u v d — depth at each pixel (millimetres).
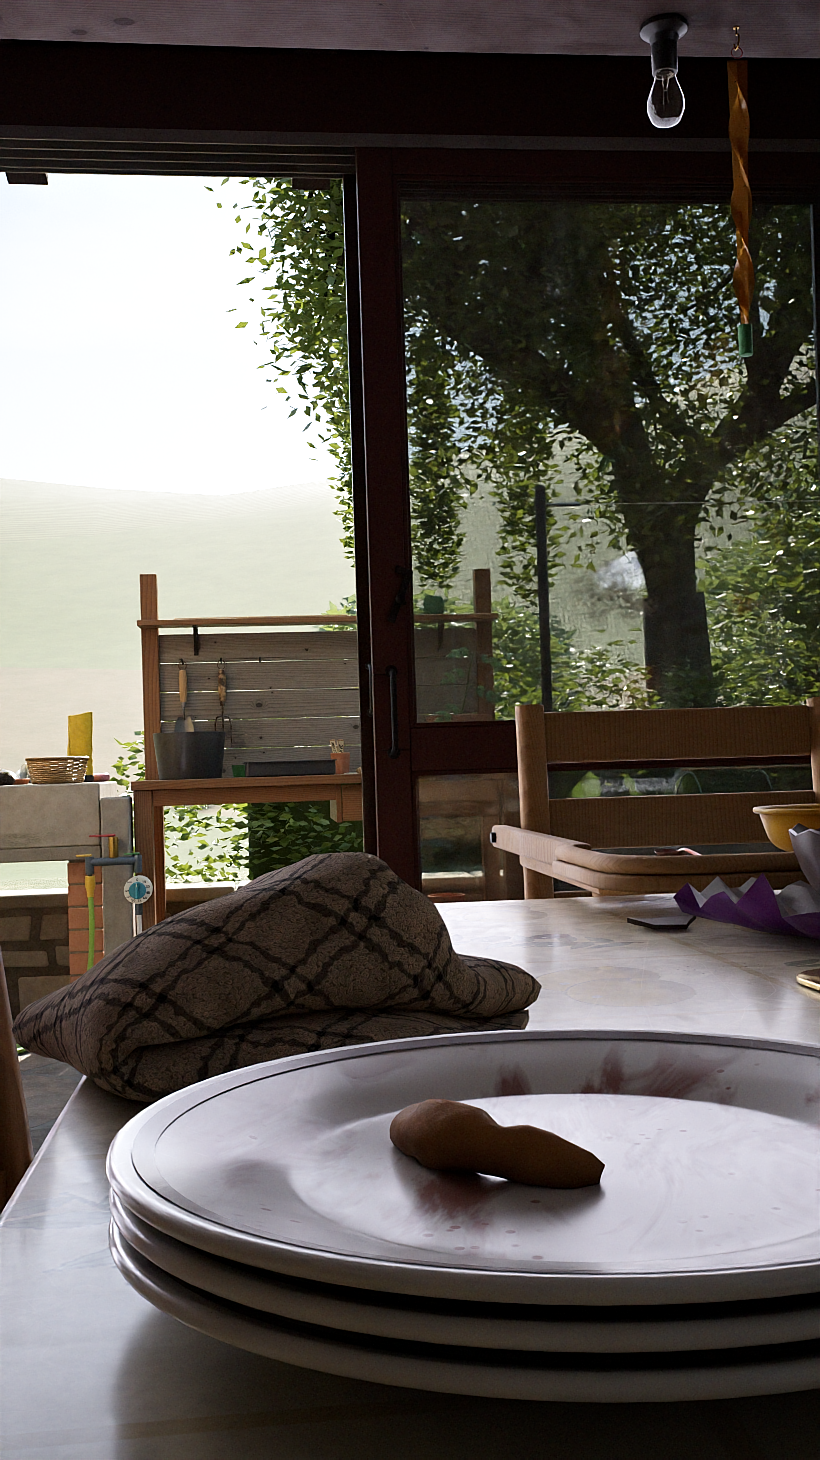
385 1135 332
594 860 993
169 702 5071
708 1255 246
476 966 530
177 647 5080
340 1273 217
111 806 4499
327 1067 371
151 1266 260
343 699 5139
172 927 486
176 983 457
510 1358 219
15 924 5072
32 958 5076
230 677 5097
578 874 1035
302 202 6305
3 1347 270
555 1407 237
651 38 2252
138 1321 280
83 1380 254
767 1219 264
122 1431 234
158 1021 450
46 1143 420
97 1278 304
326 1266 219
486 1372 210
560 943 833
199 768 4715
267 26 2221
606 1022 579
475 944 841
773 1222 263
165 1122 314
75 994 495
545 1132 292
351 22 2216
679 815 1524
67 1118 446
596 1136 325
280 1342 224
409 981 477
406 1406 239
